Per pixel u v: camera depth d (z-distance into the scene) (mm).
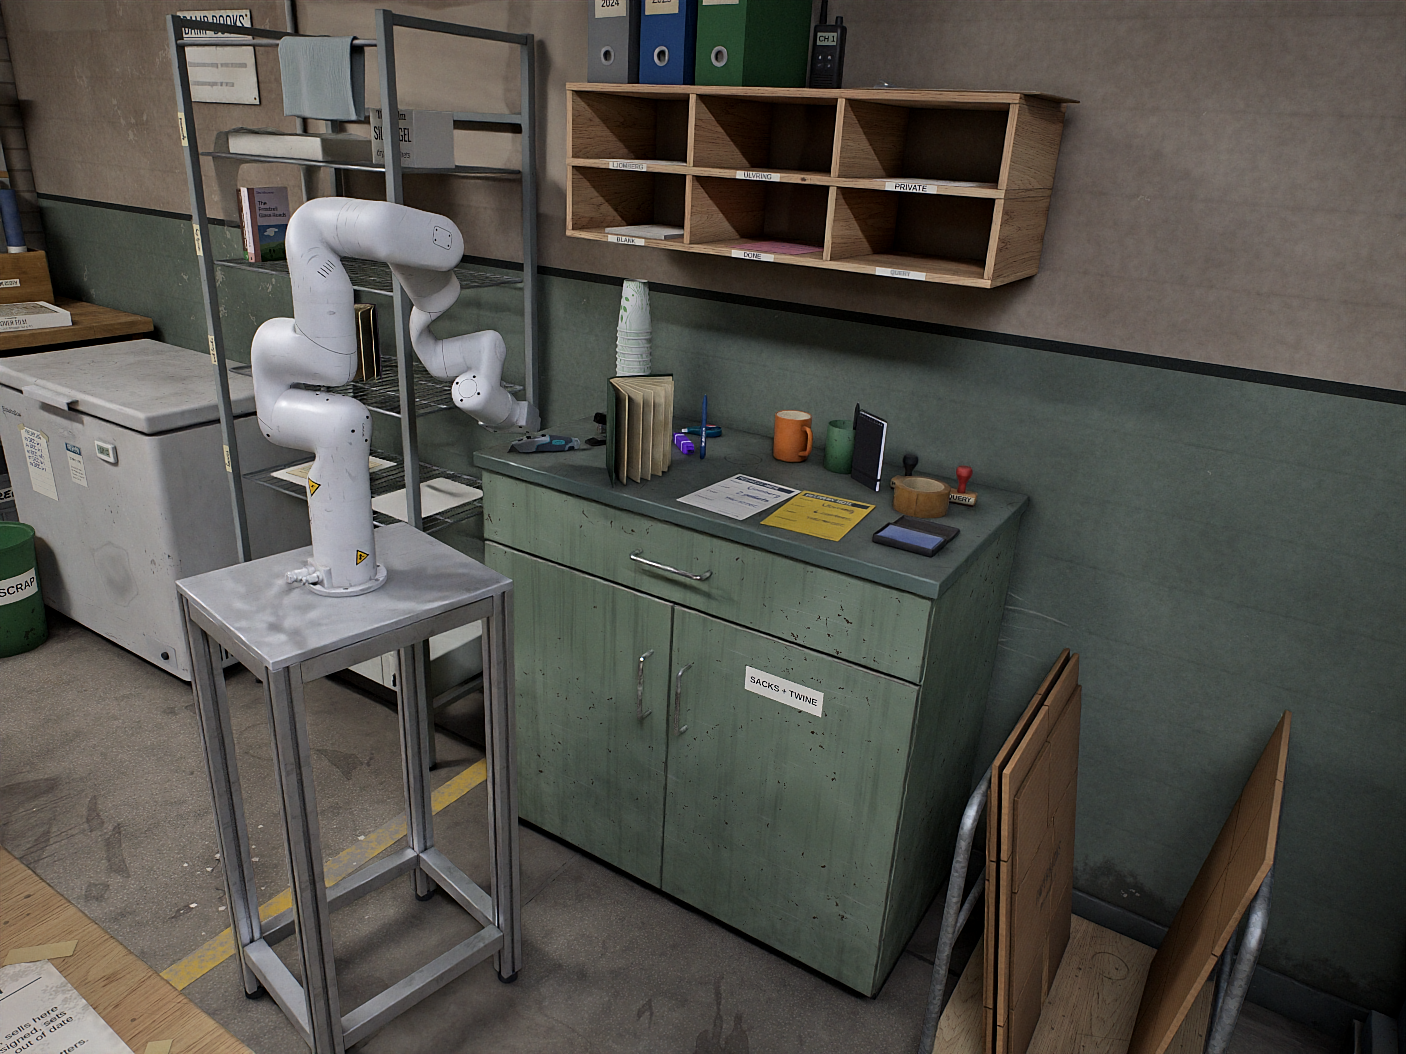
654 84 1835
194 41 2250
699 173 1815
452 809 2427
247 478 2675
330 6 2607
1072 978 1978
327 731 2708
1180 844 1993
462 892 1977
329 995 1605
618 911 2138
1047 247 1805
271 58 2788
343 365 1448
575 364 2500
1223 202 1634
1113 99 1679
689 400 2339
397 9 2484
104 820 2324
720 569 1778
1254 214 1616
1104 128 1699
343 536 1527
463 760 2617
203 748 1681
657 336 2337
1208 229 1657
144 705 2779
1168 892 2036
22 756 2535
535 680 2145
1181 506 1807
